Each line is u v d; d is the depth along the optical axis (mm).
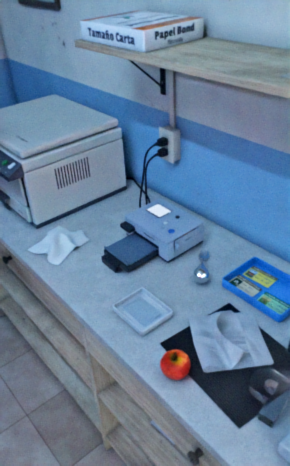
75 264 1342
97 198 1643
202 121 1343
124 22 1145
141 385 1052
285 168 1171
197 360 1013
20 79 2251
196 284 1238
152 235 1318
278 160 1178
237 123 1237
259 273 1255
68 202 1556
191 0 1186
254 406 909
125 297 1180
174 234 1300
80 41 1231
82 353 1552
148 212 1410
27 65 2123
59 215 1557
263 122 1165
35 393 1836
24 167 1380
